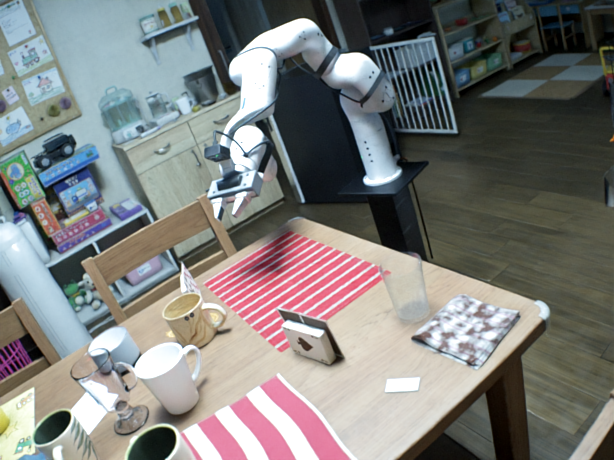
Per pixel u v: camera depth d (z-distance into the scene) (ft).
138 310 4.573
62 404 3.091
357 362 2.571
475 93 14.163
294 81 9.237
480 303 2.598
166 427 2.082
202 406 2.658
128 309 4.511
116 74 10.105
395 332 2.679
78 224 9.026
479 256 6.973
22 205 8.678
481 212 8.043
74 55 9.538
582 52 14.656
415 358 2.446
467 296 2.668
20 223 8.394
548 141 9.551
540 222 7.153
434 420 2.061
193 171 10.060
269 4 14.942
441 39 13.605
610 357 4.540
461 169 9.785
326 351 2.590
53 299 7.580
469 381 2.183
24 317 4.048
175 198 9.975
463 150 10.617
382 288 3.091
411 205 5.211
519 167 8.984
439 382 2.247
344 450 2.073
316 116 9.405
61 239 8.909
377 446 2.044
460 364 2.298
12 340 4.056
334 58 4.292
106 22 9.725
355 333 2.791
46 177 8.685
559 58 14.712
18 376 4.085
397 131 12.732
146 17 9.784
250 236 10.412
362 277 3.276
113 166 10.511
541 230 6.964
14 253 7.107
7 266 7.116
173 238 4.705
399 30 12.751
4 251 7.038
